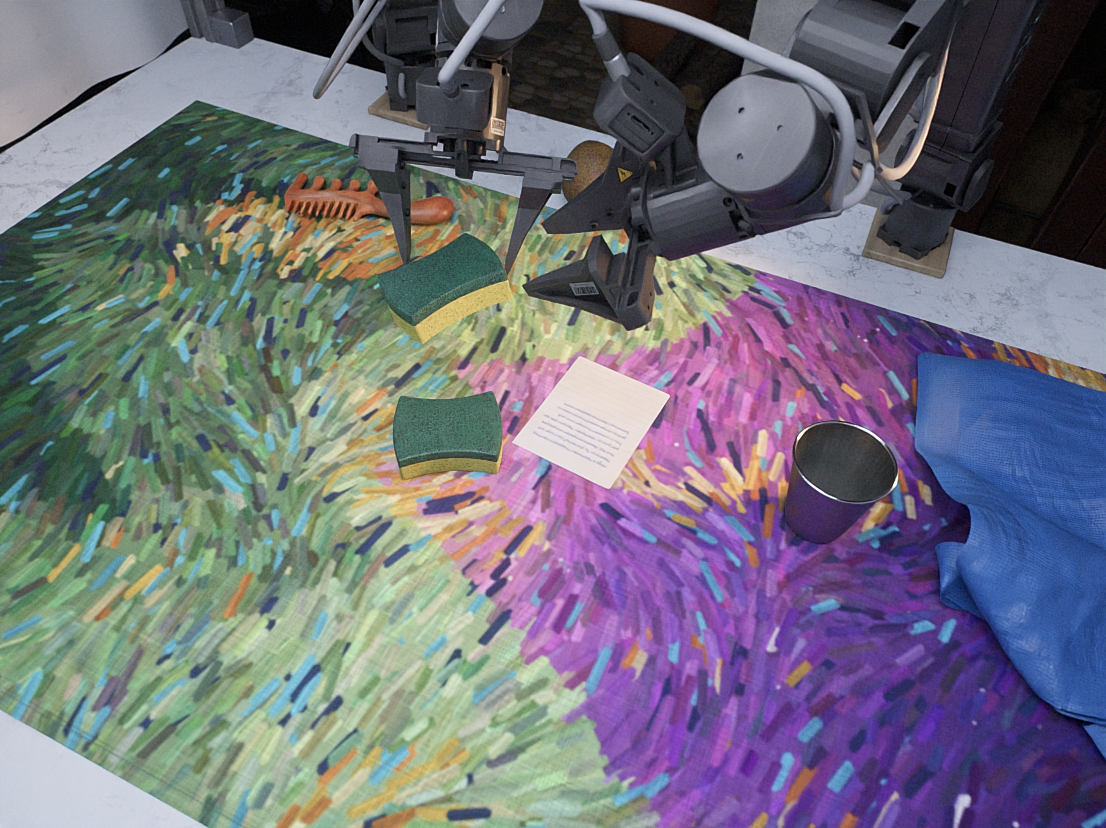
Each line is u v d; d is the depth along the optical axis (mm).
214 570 602
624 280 496
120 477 653
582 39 2979
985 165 748
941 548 603
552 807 505
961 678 567
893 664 572
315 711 538
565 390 726
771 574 614
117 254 826
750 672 565
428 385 726
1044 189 1871
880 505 658
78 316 768
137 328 760
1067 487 671
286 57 1097
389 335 765
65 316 767
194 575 599
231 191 900
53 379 717
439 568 609
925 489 670
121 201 882
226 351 745
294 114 1007
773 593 604
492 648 570
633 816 503
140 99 1017
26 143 948
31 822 492
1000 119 1305
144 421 690
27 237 839
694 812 506
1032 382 727
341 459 671
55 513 629
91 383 715
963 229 1457
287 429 689
